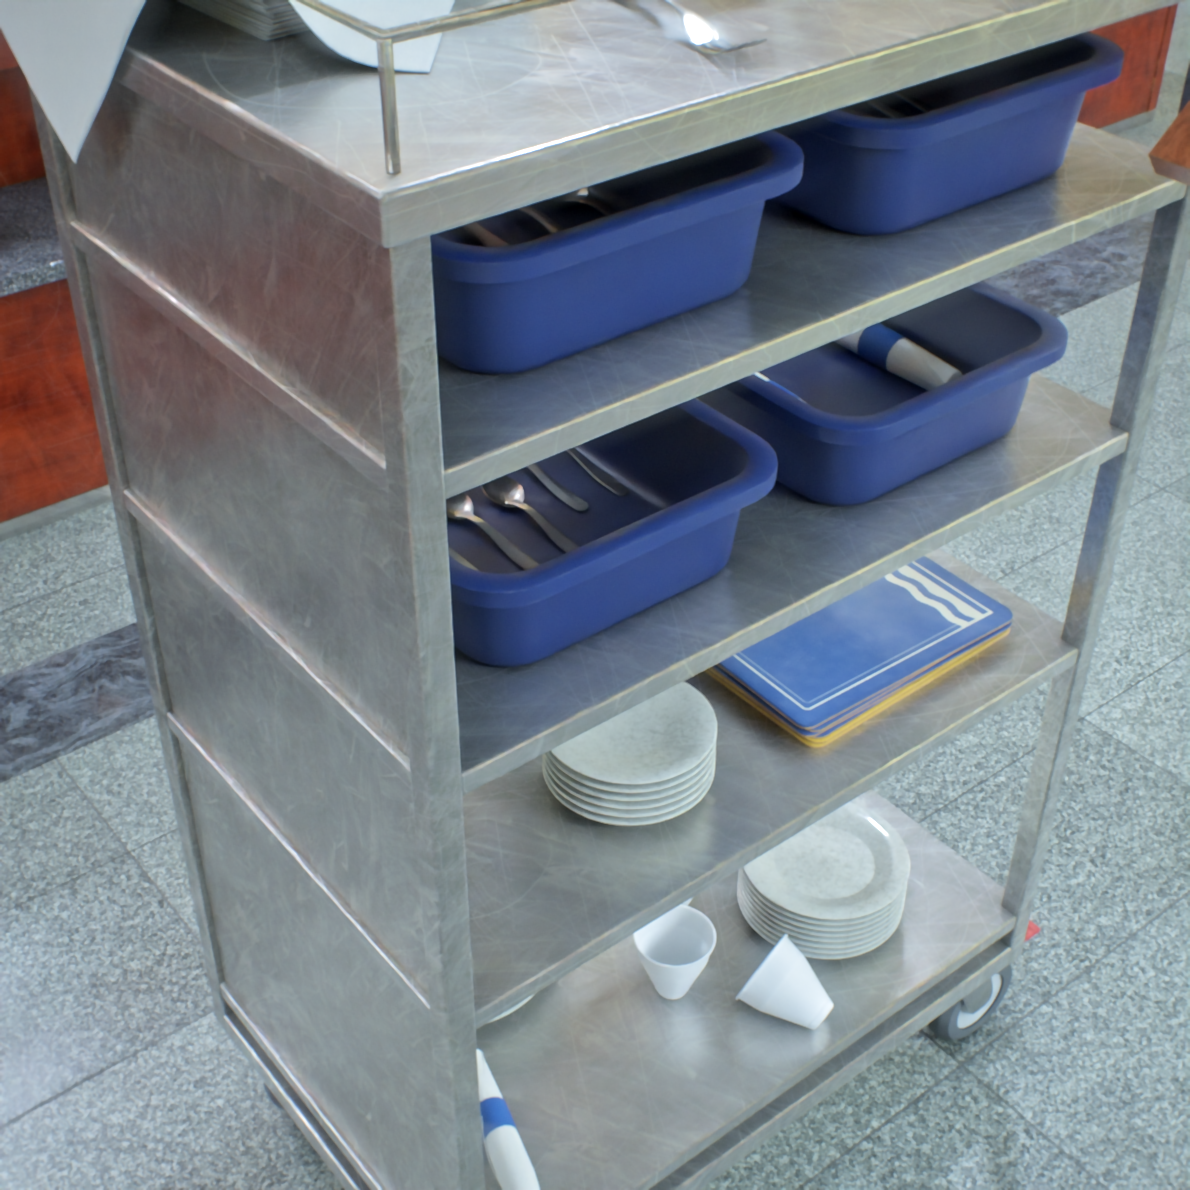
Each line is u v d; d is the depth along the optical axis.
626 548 1.106
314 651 1.135
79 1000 1.960
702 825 1.354
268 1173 1.774
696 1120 1.555
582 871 1.312
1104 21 1.088
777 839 1.356
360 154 0.833
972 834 2.190
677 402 1.017
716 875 1.321
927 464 1.332
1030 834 1.695
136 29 0.987
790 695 1.445
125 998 1.963
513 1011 1.657
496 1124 1.509
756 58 0.951
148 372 1.190
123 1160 1.786
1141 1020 1.944
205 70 0.931
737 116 0.918
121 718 2.369
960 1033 1.895
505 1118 1.516
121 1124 1.823
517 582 1.070
